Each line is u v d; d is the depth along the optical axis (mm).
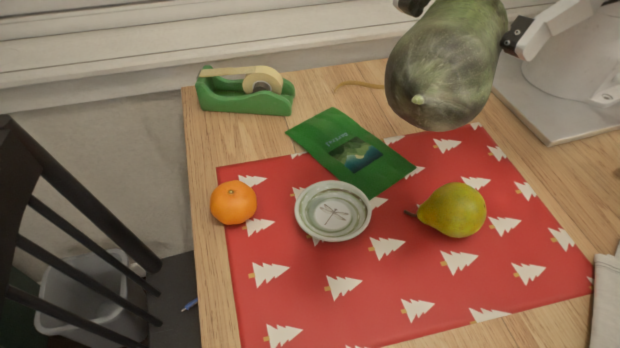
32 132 746
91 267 1044
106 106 738
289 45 698
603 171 567
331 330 423
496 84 676
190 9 731
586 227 506
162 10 720
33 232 976
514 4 783
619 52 582
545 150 594
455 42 170
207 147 599
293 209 525
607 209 524
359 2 789
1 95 661
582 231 502
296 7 778
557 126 608
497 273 465
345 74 717
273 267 470
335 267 470
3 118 454
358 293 449
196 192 544
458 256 479
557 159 582
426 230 503
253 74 604
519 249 485
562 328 424
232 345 413
